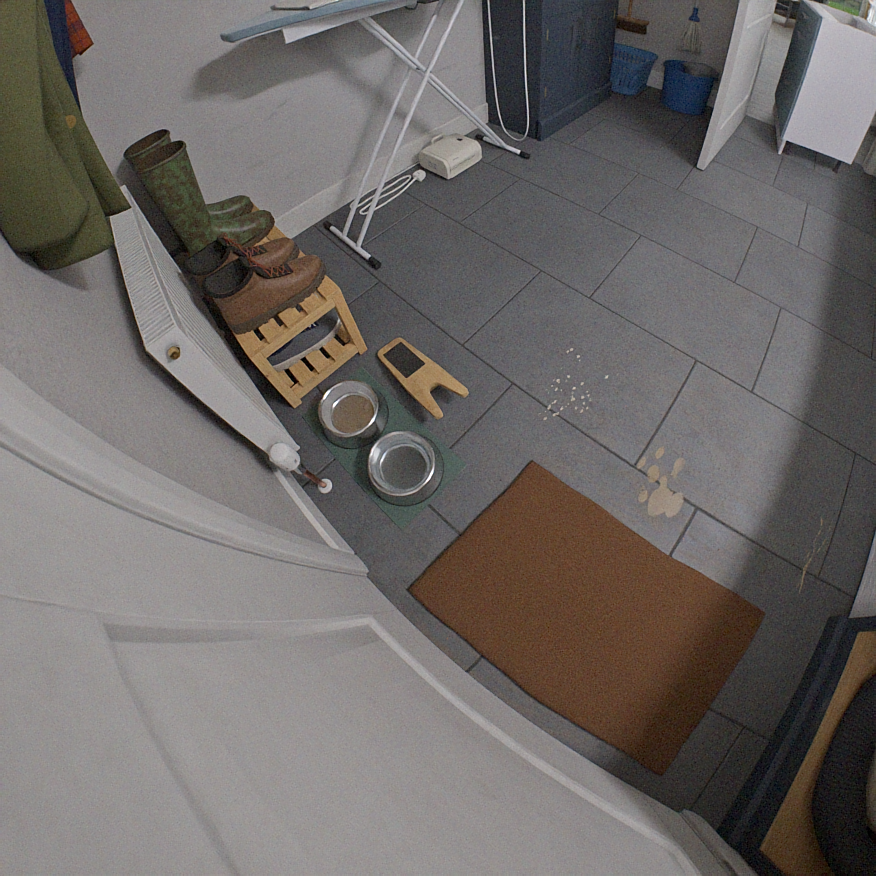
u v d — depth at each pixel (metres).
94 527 0.172
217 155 1.239
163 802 0.051
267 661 0.220
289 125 1.409
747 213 1.628
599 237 1.555
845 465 0.816
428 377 1.095
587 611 0.678
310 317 0.988
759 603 0.619
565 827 0.180
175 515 0.280
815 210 1.630
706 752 0.388
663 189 1.769
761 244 1.484
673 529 0.797
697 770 0.362
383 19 1.488
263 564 0.383
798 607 0.584
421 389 1.064
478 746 0.298
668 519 0.817
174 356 0.496
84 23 0.723
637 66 2.329
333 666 0.290
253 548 0.395
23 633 0.067
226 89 1.161
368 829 0.098
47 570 0.107
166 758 0.071
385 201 1.778
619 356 1.173
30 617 0.077
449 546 0.812
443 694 0.425
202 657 0.166
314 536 0.685
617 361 1.161
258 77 1.229
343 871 0.064
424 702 0.346
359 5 0.973
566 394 1.096
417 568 0.773
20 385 0.173
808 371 1.055
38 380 0.215
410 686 0.370
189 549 0.268
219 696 0.139
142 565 0.189
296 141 1.463
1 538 0.092
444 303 1.355
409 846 0.097
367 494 0.905
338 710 0.217
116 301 0.567
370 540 0.820
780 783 0.269
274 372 0.963
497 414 1.064
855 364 1.041
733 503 0.817
